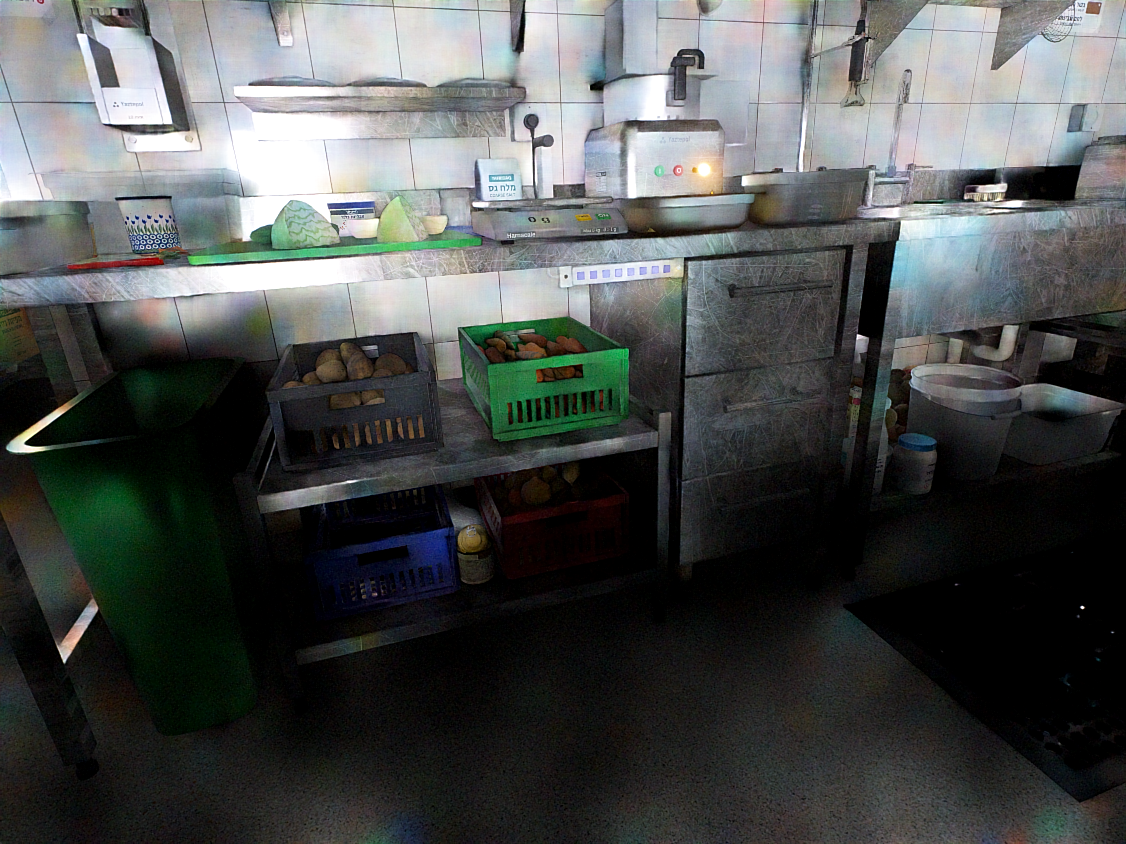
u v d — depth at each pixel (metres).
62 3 1.250
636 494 1.589
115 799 1.089
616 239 1.072
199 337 1.524
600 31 1.580
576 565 1.435
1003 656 1.315
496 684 1.310
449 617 1.282
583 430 1.314
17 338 3.561
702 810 1.027
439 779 1.101
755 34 1.705
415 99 1.321
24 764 1.166
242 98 1.220
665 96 1.285
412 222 1.033
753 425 1.339
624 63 1.291
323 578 1.243
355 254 0.978
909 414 1.765
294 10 1.371
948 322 1.415
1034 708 1.182
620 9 1.264
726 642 1.403
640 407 1.380
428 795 1.073
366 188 1.531
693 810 1.028
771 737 1.158
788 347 1.300
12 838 1.028
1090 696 1.219
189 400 1.467
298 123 1.432
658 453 1.311
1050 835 0.966
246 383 1.592
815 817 1.009
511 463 1.210
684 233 1.134
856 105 1.536
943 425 1.652
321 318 1.597
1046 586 1.529
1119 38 2.092
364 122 1.473
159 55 1.218
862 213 1.787
